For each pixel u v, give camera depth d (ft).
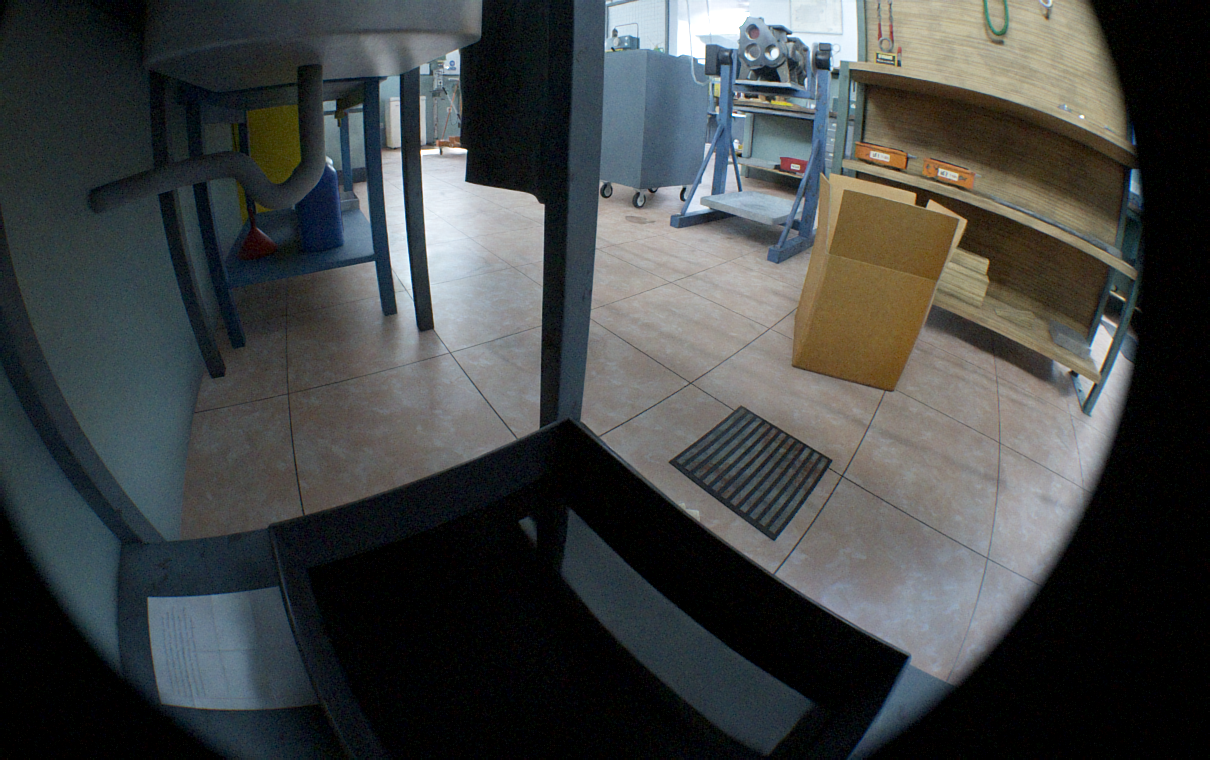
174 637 0.344
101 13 0.820
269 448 1.830
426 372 2.757
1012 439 1.255
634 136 7.200
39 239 0.588
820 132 5.004
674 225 6.515
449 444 2.109
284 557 0.661
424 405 2.417
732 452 1.998
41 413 0.362
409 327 3.343
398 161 14.667
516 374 2.795
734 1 22.446
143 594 0.407
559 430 1.219
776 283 4.361
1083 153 1.143
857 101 3.974
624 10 16.551
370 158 3.013
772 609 0.596
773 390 2.514
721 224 6.863
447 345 3.114
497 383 2.687
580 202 1.224
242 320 3.167
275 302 3.581
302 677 0.443
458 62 21.635
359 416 2.243
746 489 1.714
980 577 0.555
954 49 2.552
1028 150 1.961
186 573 0.583
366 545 0.888
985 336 2.663
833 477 1.661
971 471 1.247
